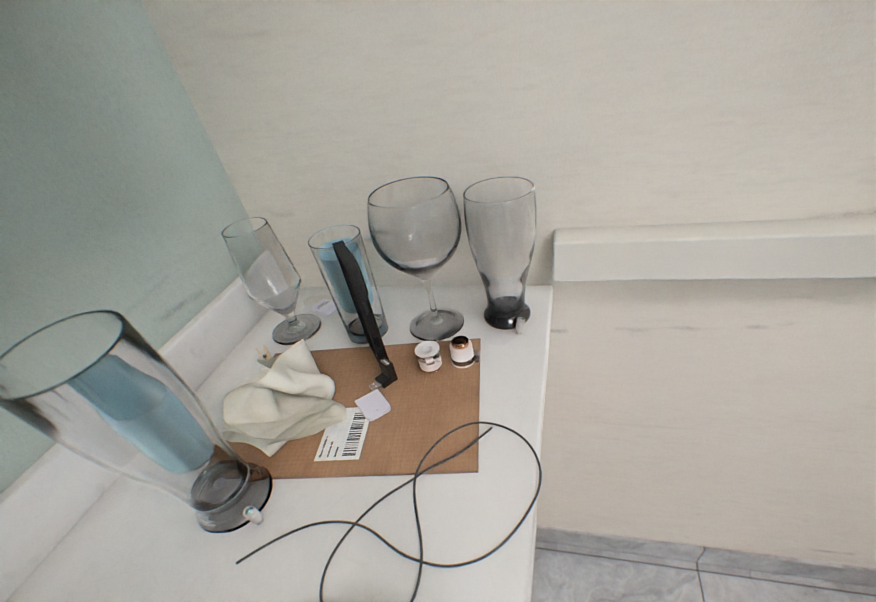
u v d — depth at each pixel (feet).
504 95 1.563
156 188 1.674
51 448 1.352
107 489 1.492
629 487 3.202
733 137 1.513
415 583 1.110
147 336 1.665
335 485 1.373
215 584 1.181
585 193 1.752
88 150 1.432
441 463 1.357
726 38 1.333
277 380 1.433
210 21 1.585
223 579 1.189
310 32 1.545
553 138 1.631
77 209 1.407
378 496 1.320
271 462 1.464
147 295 1.658
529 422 1.457
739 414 2.451
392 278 2.260
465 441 1.417
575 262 1.824
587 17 1.364
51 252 1.342
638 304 2.071
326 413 1.579
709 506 3.167
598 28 1.378
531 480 1.289
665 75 1.428
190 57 1.687
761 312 1.970
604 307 2.122
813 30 1.282
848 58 1.310
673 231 1.711
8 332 1.247
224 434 1.539
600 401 2.606
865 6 1.226
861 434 2.372
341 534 1.242
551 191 1.773
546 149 1.663
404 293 2.206
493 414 1.506
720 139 1.525
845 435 2.401
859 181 1.531
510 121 1.619
